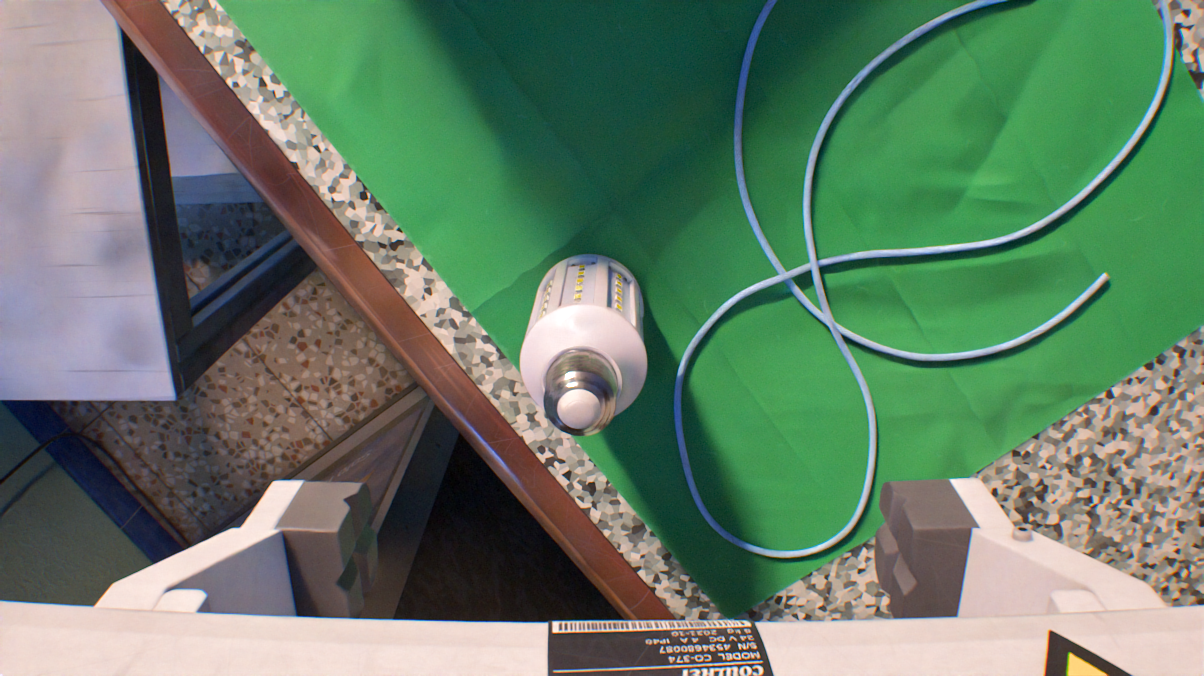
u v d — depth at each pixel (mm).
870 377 454
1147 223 424
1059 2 392
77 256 647
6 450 1516
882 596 498
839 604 500
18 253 647
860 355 451
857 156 419
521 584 1233
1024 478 472
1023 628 92
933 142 415
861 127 414
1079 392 454
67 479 1601
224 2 403
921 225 428
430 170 427
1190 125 407
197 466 1686
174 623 95
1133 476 470
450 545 1136
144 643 91
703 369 456
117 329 665
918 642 90
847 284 439
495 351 457
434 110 418
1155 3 390
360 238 440
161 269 661
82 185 629
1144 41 395
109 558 1581
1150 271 431
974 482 138
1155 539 482
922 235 430
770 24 400
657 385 459
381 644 92
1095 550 485
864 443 466
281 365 1612
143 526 1688
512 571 1234
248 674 87
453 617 1042
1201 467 467
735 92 410
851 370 454
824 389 457
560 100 414
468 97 415
